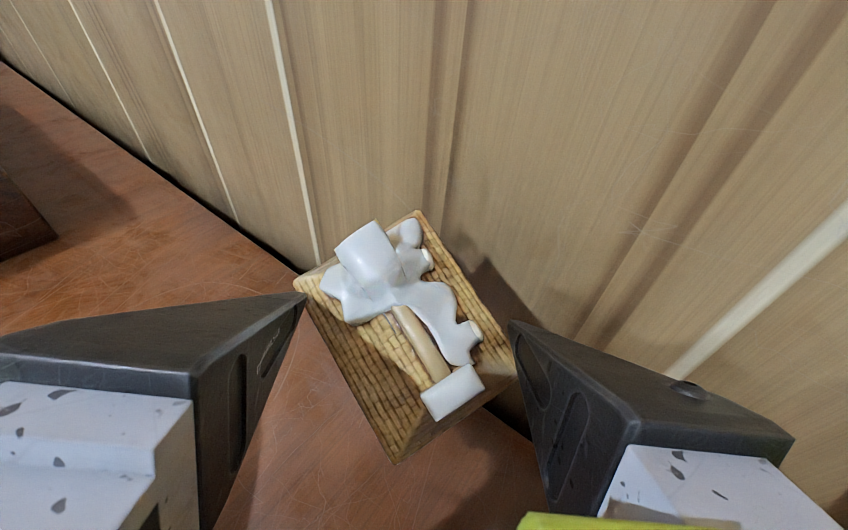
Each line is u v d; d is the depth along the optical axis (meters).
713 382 0.123
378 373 0.100
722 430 0.054
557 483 0.073
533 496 0.168
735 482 0.051
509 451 0.181
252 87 0.193
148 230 0.274
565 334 0.152
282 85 0.177
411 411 0.096
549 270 0.139
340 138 0.172
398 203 0.172
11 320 0.213
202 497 0.055
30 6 0.339
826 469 0.115
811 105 0.075
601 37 0.090
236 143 0.238
